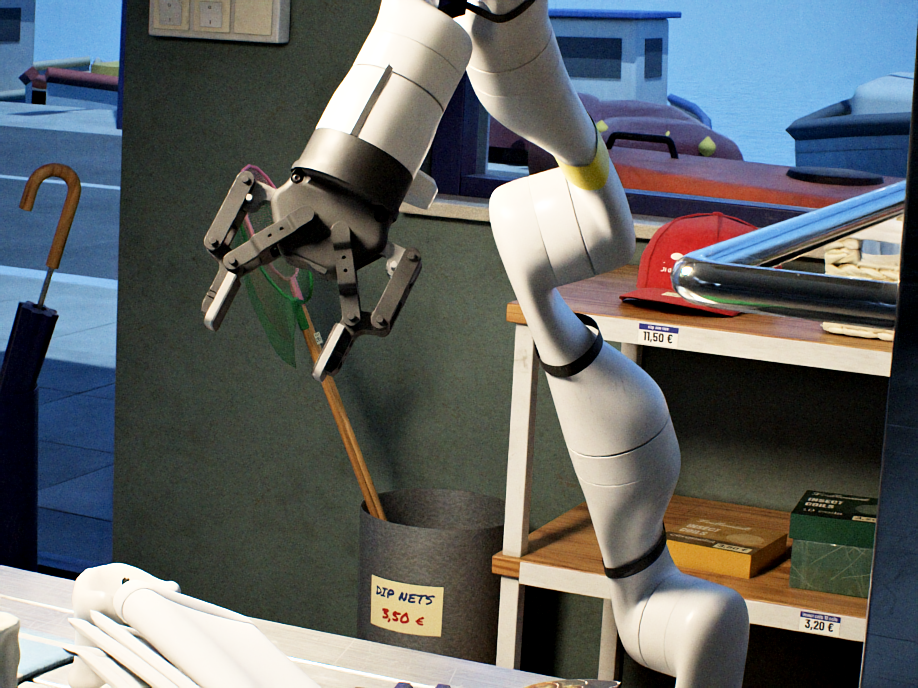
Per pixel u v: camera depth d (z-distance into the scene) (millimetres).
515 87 1547
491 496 3062
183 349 3352
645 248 2718
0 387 3299
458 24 1445
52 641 1452
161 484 3406
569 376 1751
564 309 1759
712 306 810
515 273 1704
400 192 1429
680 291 819
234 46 3238
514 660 2712
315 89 3191
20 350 3279
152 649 1226
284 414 3294
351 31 3153
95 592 1348
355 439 3015
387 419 3221
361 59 1441
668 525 2874
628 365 1789
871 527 2561
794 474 2970
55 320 3288
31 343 3275
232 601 3383
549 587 2660
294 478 3303
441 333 3163
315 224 1425
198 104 3278
